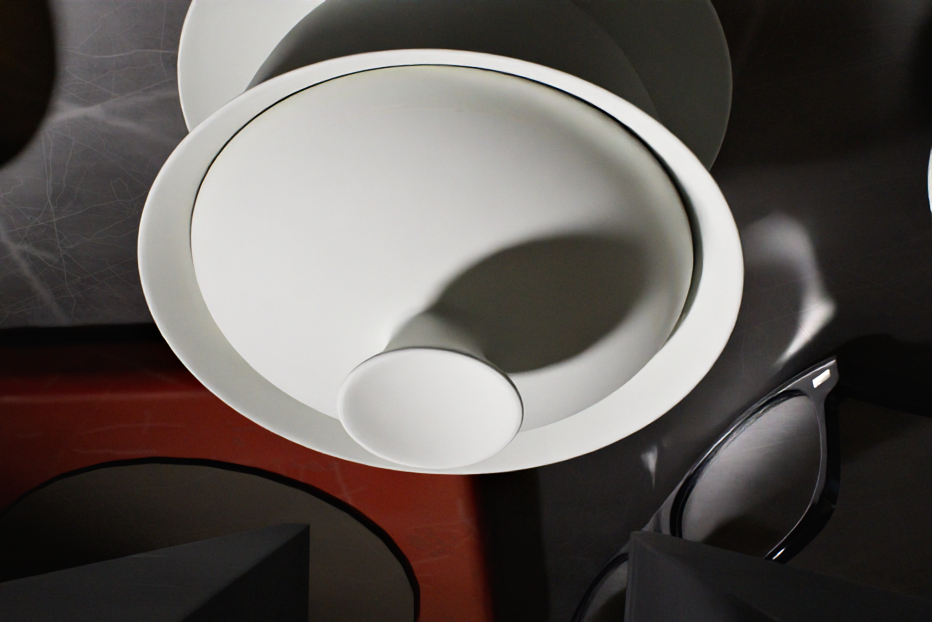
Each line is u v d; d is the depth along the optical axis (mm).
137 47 333
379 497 405
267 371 296
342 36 271
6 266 380
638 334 284
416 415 272
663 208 271
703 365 296
